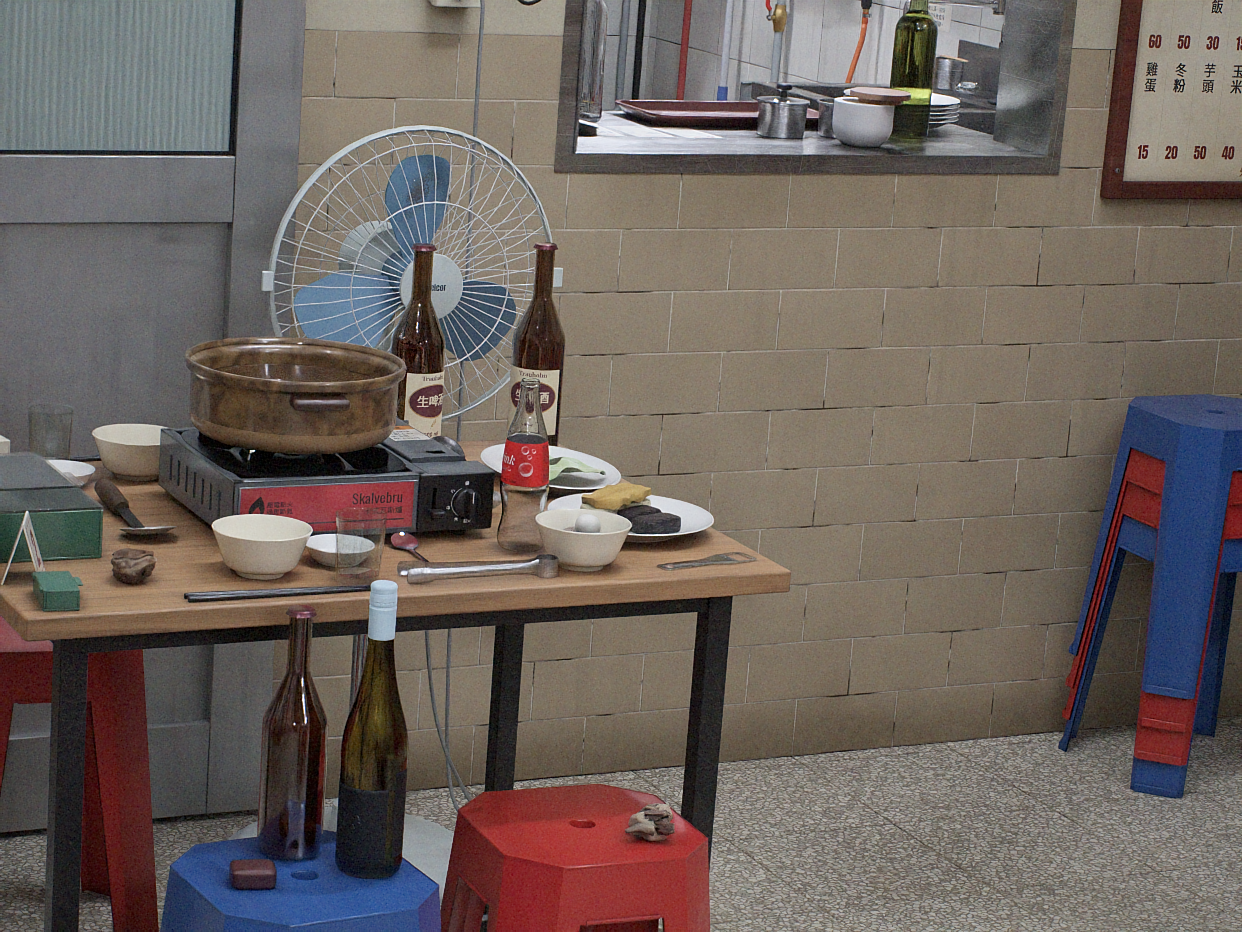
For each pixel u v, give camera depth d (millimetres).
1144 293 5578
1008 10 5492
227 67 4686
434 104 4888
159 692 4885
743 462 5294
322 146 4822
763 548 5353
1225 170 5576
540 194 5006
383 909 3415
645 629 5288
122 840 4303
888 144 5392
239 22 4673
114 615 3451
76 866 3551
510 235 5000
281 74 4710
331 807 4955
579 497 4026
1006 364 5483
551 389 4319
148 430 4087
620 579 3734
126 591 3532
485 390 5045
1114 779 5488
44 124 4583
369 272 4533
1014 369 5493
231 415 3759
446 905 3759
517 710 4430
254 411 3745
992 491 5535
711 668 3864
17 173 4568
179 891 3472
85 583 3551
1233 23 5507
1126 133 5447
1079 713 5688
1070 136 5428
